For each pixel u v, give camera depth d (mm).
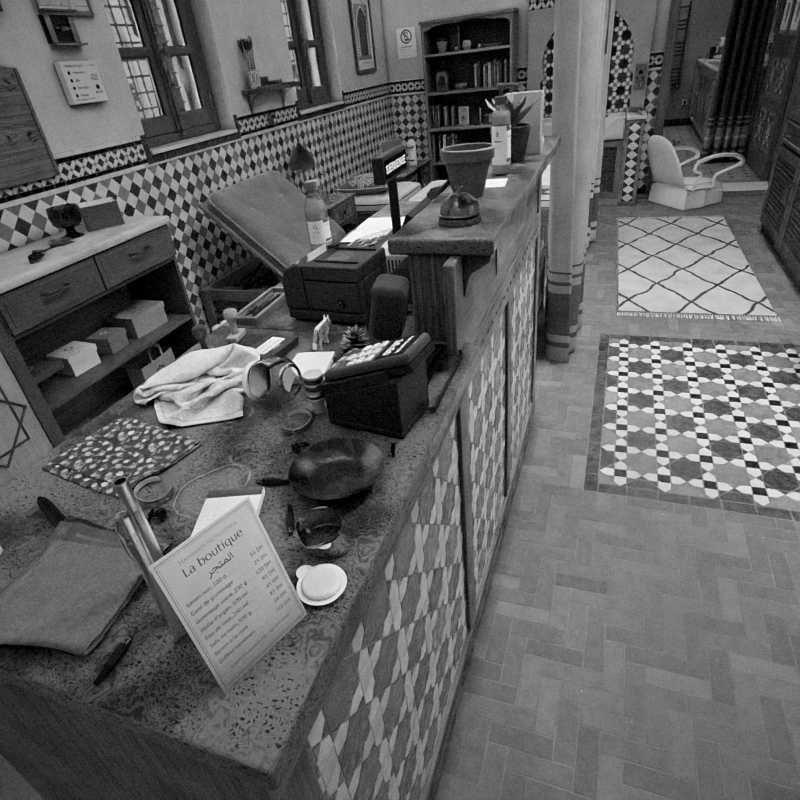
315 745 612
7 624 579
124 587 604
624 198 5077
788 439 2093
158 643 557
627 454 2125
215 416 913
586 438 2235
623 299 3321
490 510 1599
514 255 1539
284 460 797
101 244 2178
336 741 665
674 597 1572
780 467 1970
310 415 876
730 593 1564
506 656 1478
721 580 1603
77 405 2593
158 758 567
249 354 1020
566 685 1394
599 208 5100
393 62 5533
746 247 3851
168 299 2740
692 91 8346
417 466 754
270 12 3702
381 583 764
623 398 2449
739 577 1605
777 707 1298
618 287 3483
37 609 591
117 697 512
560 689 1388
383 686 819
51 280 2006
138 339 2545
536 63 5014
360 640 708
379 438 818
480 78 5207
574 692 1376
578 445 2203
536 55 4981
